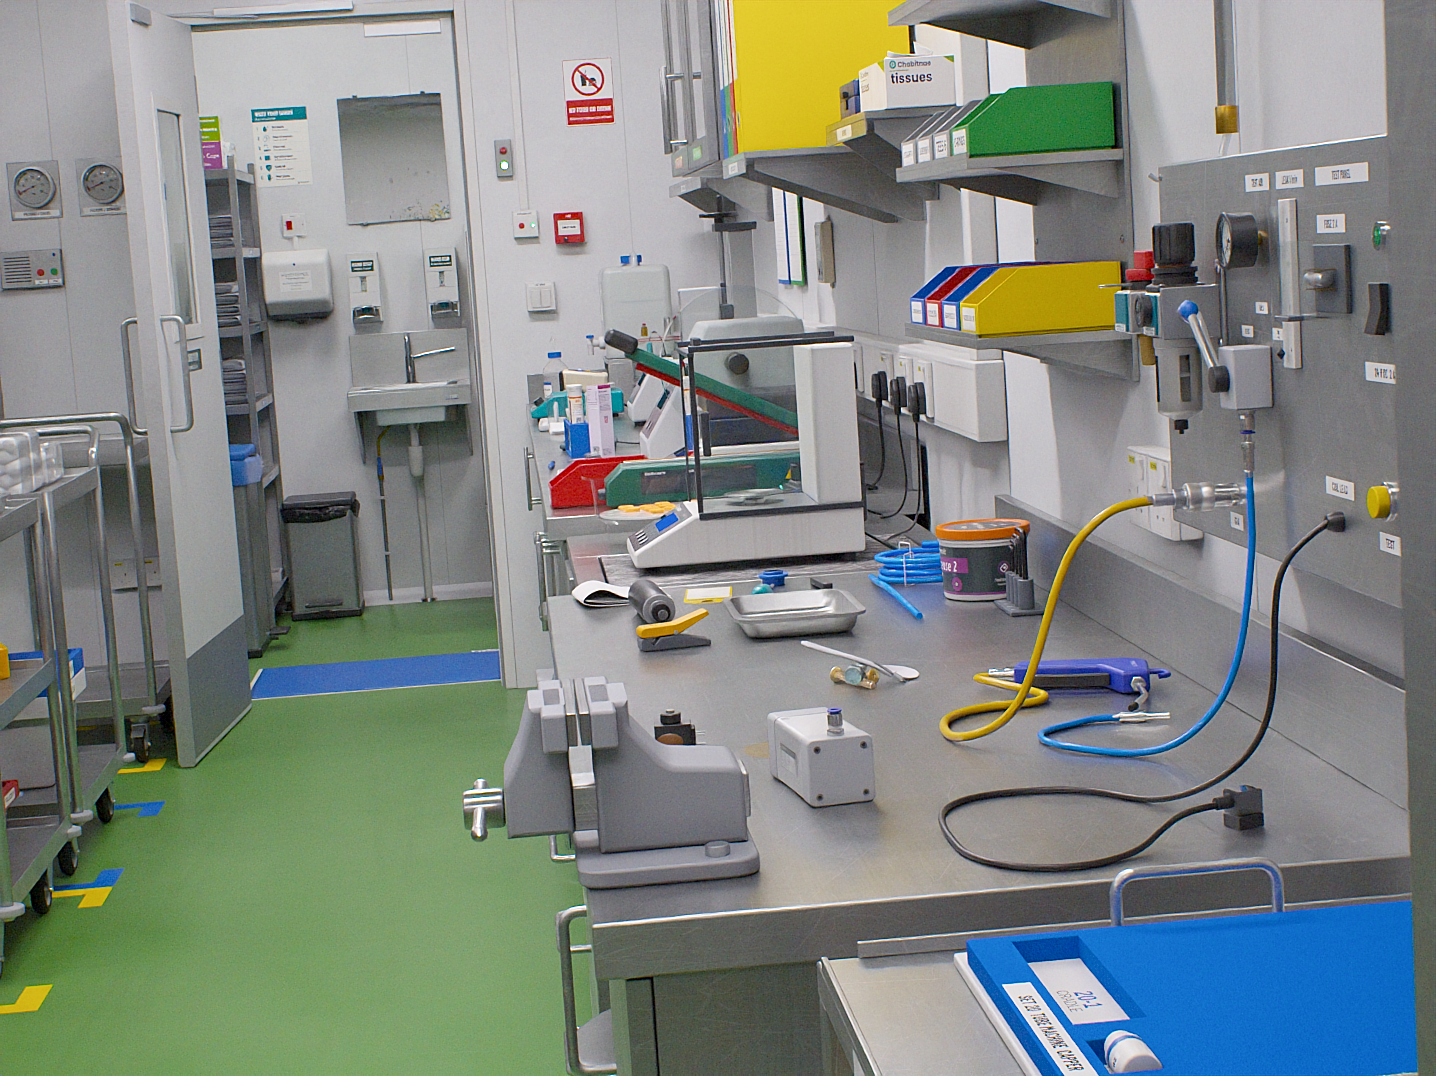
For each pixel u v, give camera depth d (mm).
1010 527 2892
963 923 1642
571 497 4261
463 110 7291
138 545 6638
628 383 7027
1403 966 1351
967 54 3421
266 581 8792
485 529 9597
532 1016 4263
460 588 9610
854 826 1841
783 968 1645
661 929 1624
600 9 7297
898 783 1974
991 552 2889
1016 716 2211
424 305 9477
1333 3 2026
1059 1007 1318
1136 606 2515
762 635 2725
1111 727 2137
